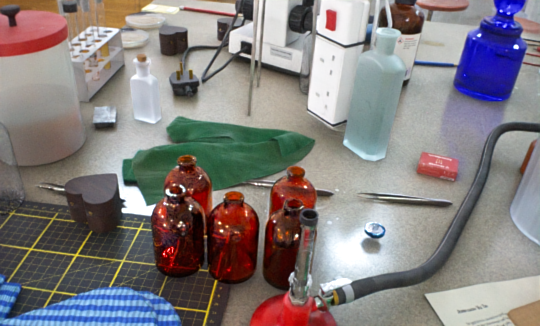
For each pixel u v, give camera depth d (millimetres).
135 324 422
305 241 362
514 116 833
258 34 910
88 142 684
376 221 576
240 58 965
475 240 558
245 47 930
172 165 630
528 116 837
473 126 793
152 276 480
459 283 501
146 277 478
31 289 457
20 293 452
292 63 902
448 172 652
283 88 876
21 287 458
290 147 687
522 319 458
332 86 693
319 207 591
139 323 423
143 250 509
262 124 759
